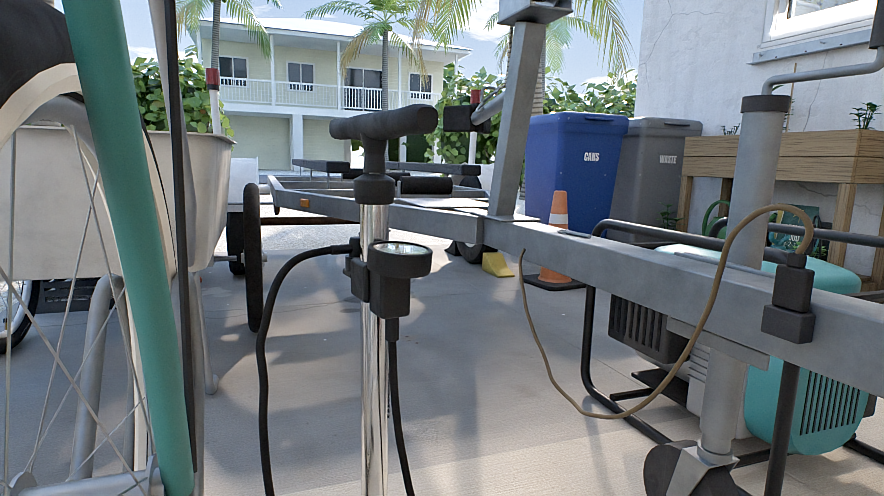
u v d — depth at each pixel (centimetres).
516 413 120.5
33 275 100.7
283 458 100.0
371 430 60.7
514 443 107.6
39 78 23.3
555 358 155.4
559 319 194.7
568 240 91.1
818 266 97.1
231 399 123.6
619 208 326.1
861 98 236.7
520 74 108.9
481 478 95.3
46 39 24.5
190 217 98.9
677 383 124.4
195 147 104.7
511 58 111.0
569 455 103.7
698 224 327.0
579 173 293.2
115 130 23.8
